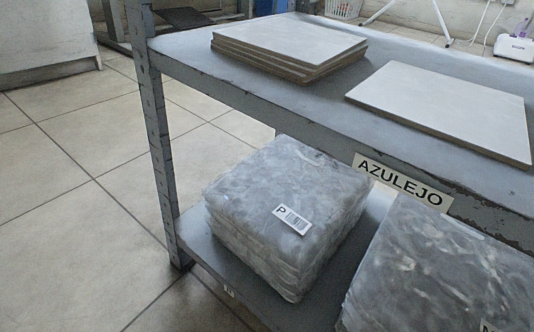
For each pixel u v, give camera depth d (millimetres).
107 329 489
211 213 511
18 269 556
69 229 639
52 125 954
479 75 382
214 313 526
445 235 424
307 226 437
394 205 481
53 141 886
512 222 174
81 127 961
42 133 913
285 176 532
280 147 608
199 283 569
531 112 296
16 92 1106
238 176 516
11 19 1014
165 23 2147
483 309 338
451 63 416
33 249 593
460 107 275
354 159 223
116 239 631
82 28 1204
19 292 523
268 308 435
